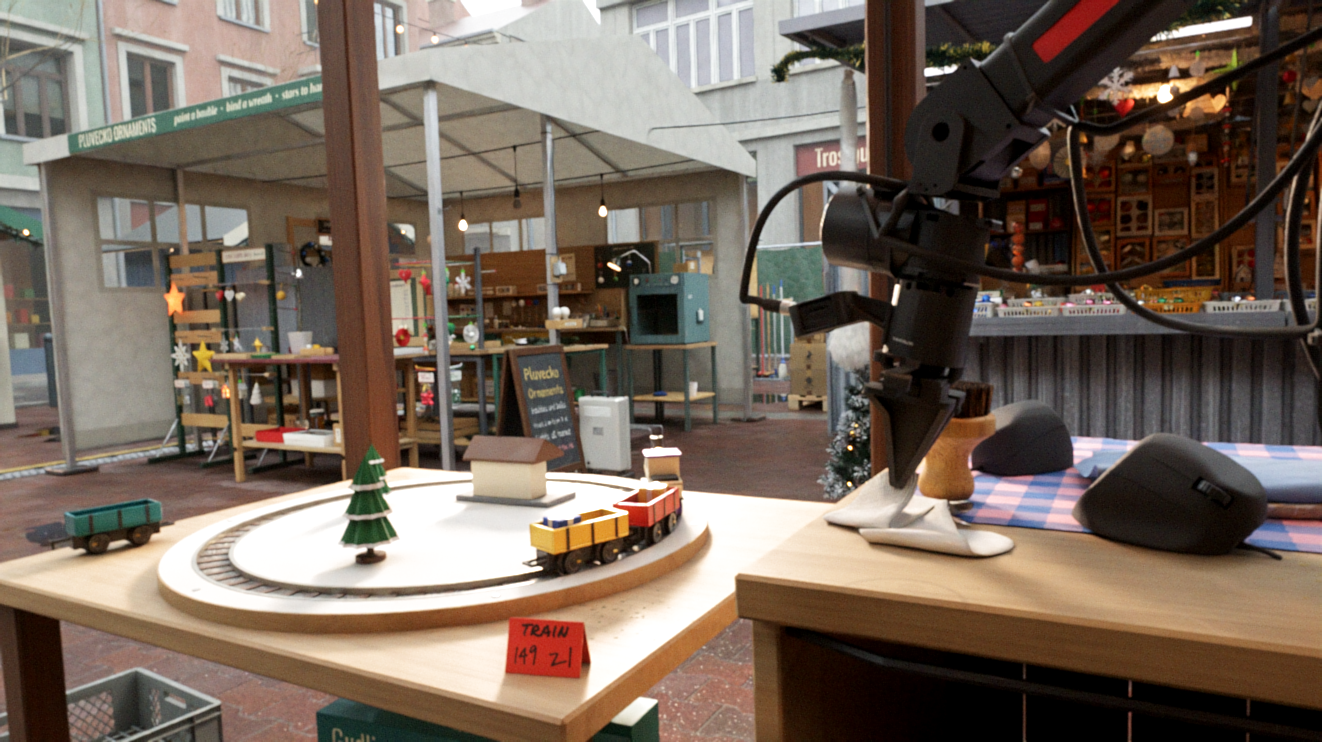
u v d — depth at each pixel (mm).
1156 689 951
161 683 2127
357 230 1457
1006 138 553
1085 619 451
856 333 3259
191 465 6251
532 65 4783
